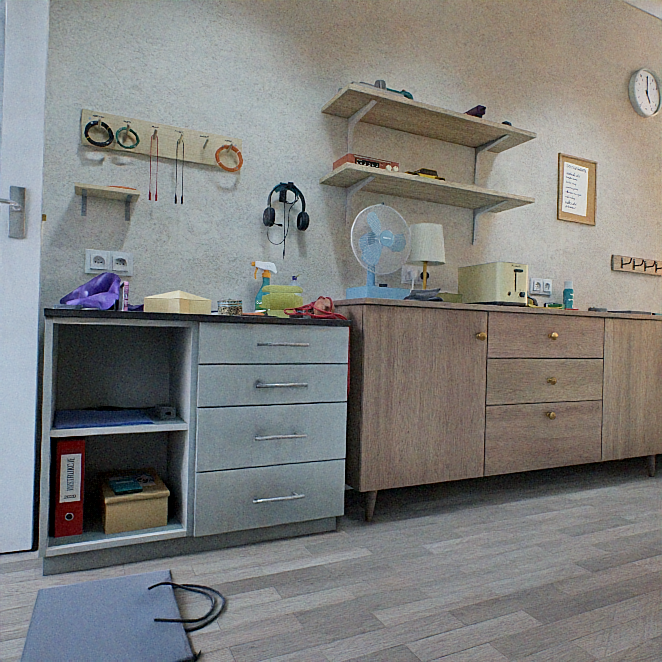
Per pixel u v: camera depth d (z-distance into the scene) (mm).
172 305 1567
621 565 1562
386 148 2331
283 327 1651
